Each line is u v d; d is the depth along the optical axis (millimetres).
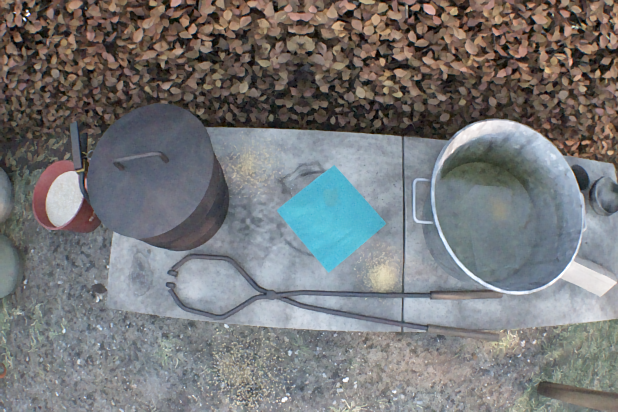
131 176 740
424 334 1444
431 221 814
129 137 764
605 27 716
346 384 1394
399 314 953
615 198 995
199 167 757
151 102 1291
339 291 942
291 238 991
